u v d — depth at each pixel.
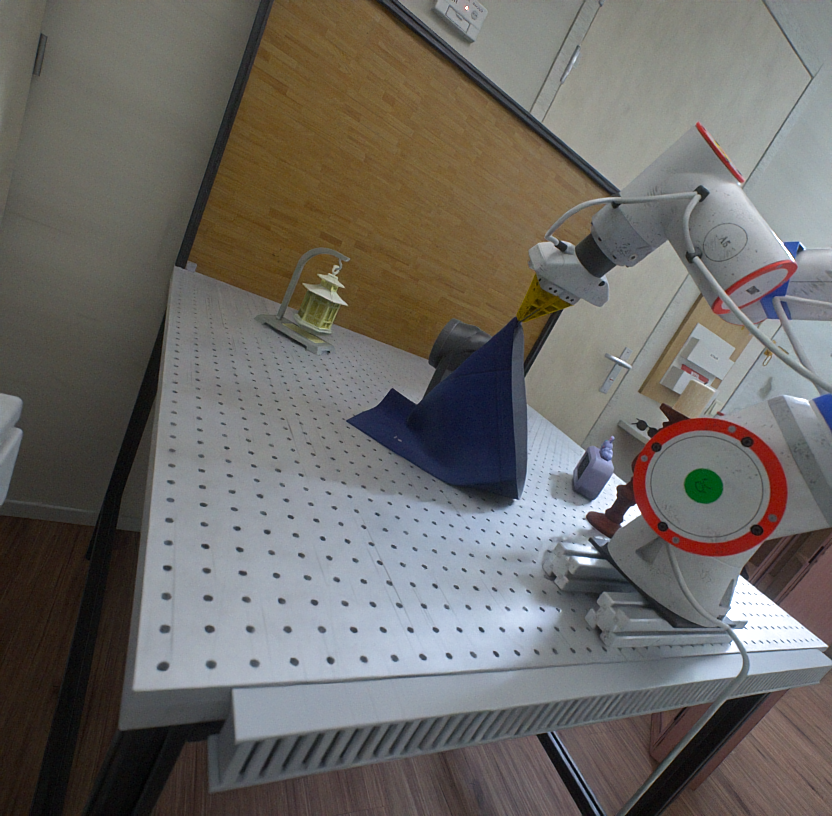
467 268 1.345
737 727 0.872
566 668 0.436
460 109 1.144
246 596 0.336
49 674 0.974
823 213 1.880
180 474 0.422
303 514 0.455
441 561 0.494
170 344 0.659
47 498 1.277
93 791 0.322
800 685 0.731
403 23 1.019
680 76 1.399
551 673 0.420
